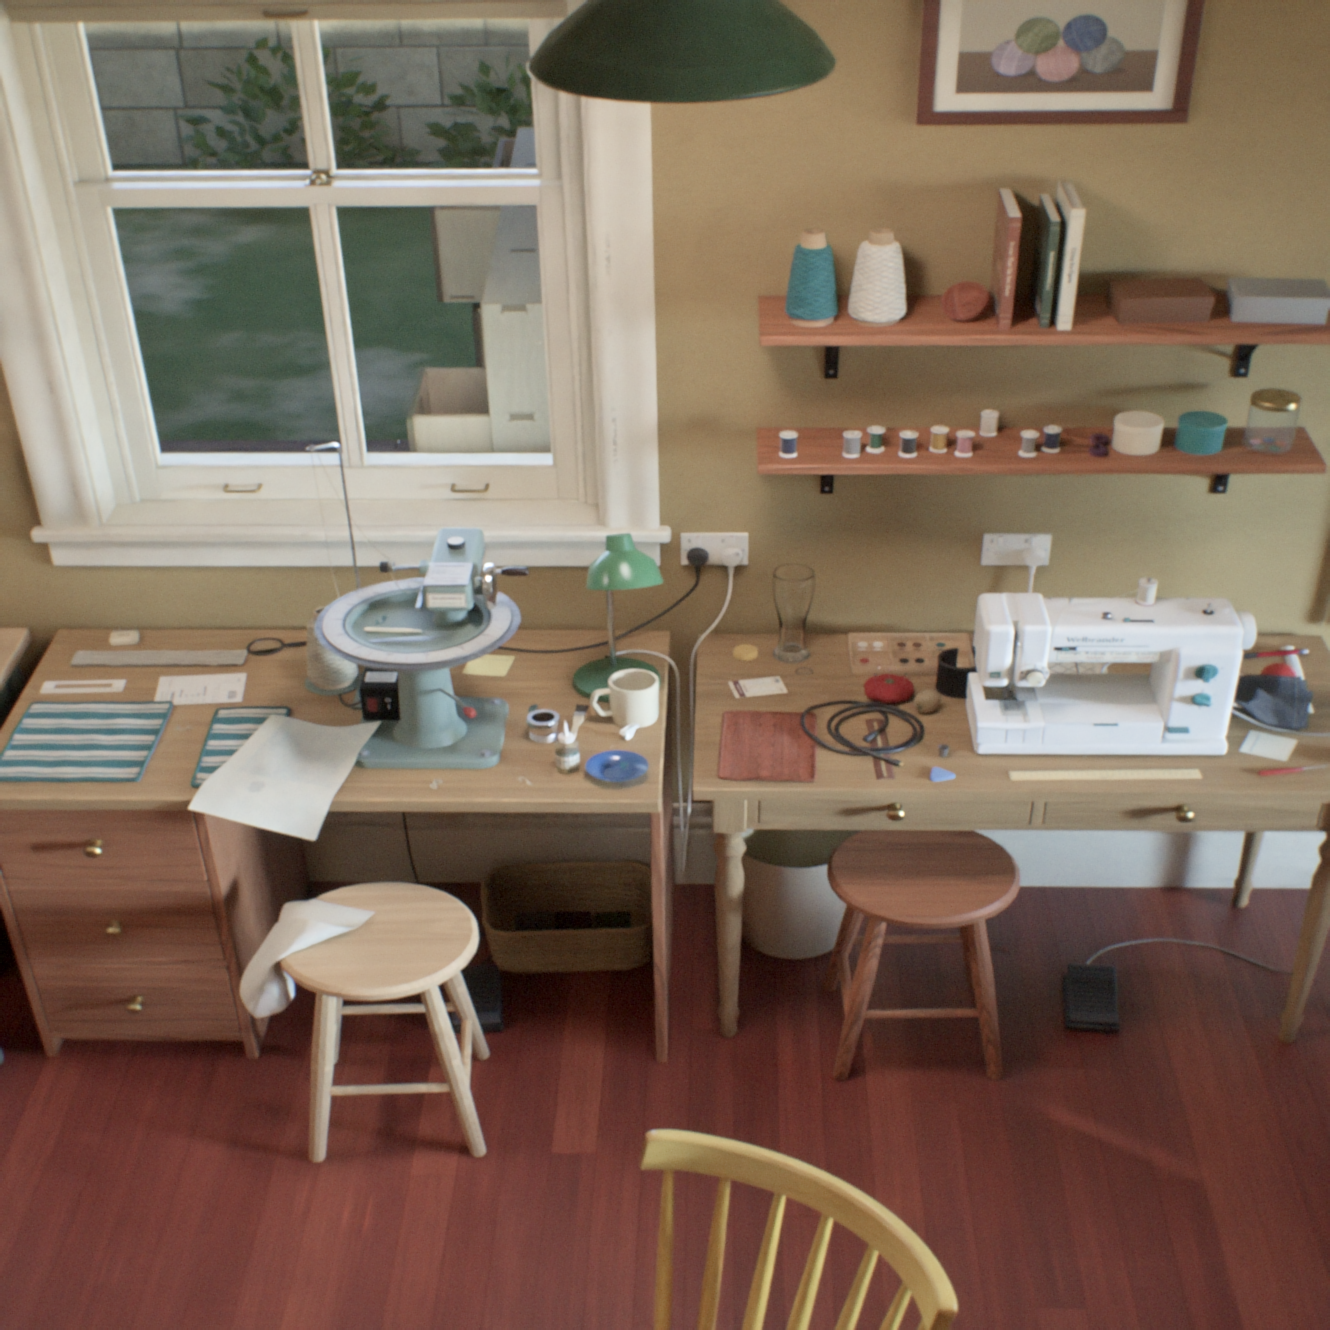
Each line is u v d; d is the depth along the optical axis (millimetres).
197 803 3407
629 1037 3881
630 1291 3341
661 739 3544
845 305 3400
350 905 3519
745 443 3634
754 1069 3798
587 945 3997
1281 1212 3467
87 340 3643
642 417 3586
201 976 3710
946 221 3355
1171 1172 3552
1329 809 3458
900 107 3235
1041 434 3564
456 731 3516
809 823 3517
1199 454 3478
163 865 3536
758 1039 3870
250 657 3813
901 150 3280
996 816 3492
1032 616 3378
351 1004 3978
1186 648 3362
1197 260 3385
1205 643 3361
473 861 4277
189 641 3869
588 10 2344
